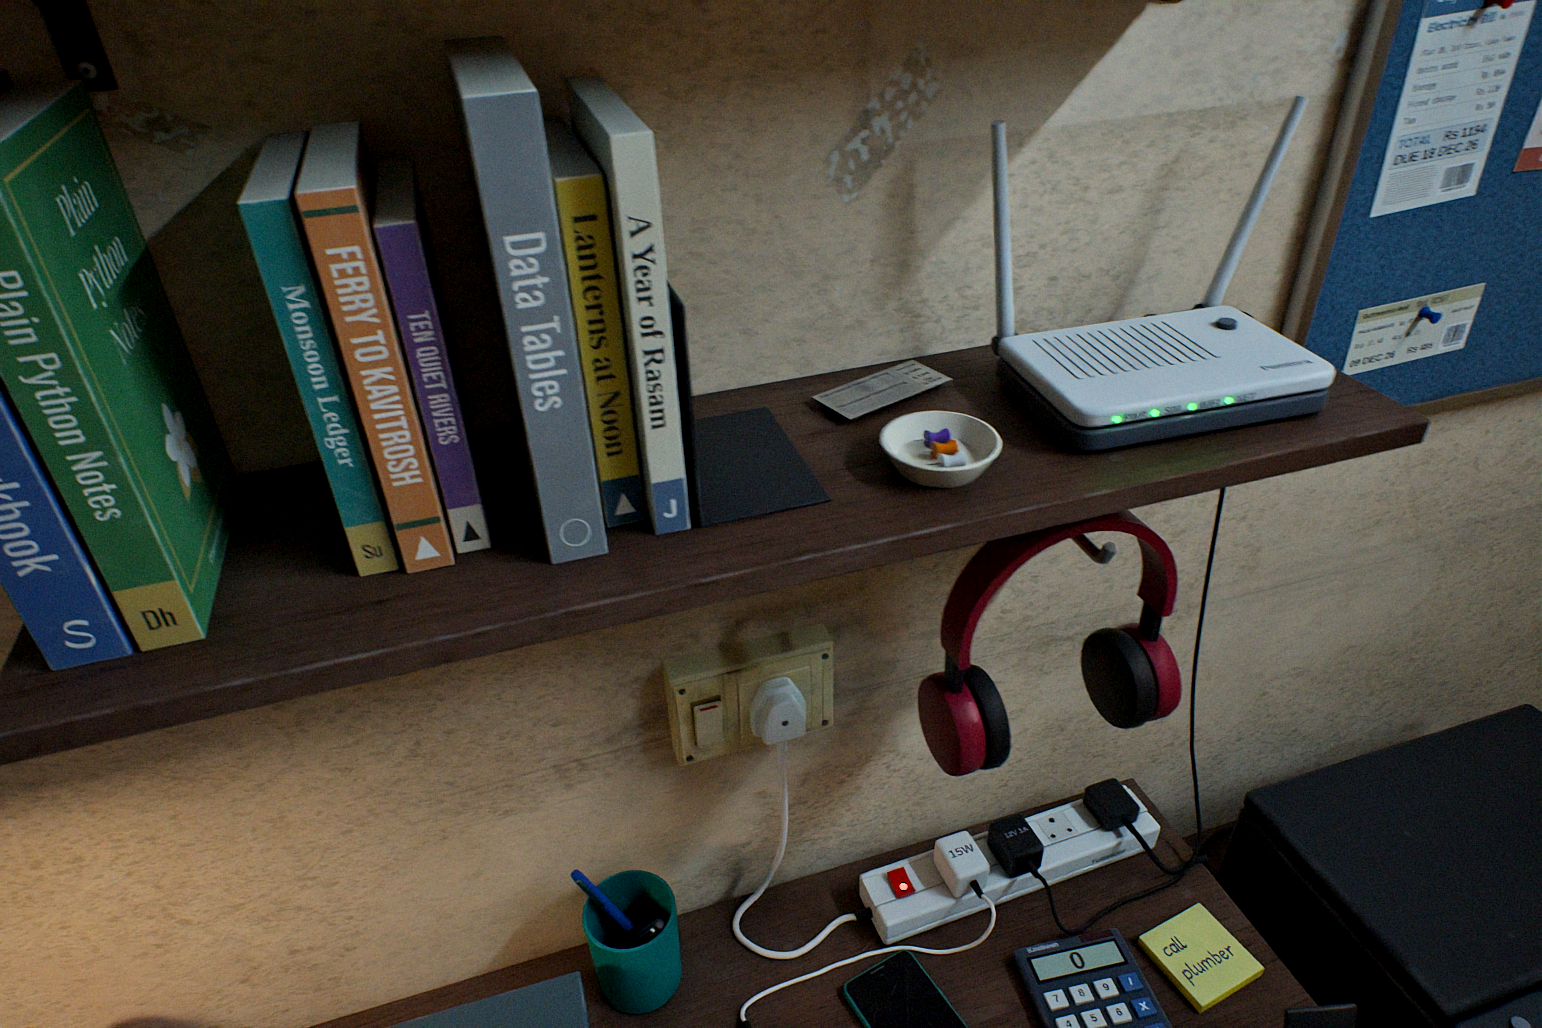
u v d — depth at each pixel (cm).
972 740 66.3
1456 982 86.8
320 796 76.7
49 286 39.0
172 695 45.2
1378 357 85.6
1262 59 68.7
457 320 60.8
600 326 48.9
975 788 102.7
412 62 52.9
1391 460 95.9
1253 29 67.3
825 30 58.6
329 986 88.1
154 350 49.7
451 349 53.4
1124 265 74.1
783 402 67.0
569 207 45.5
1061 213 70.1
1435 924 91.4
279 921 82.2
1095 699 74.8
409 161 52.7
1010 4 61.2
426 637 48.0
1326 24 68.8
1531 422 99.6
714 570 51.7
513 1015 78.1
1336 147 73.5
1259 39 67.8
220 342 57.2
